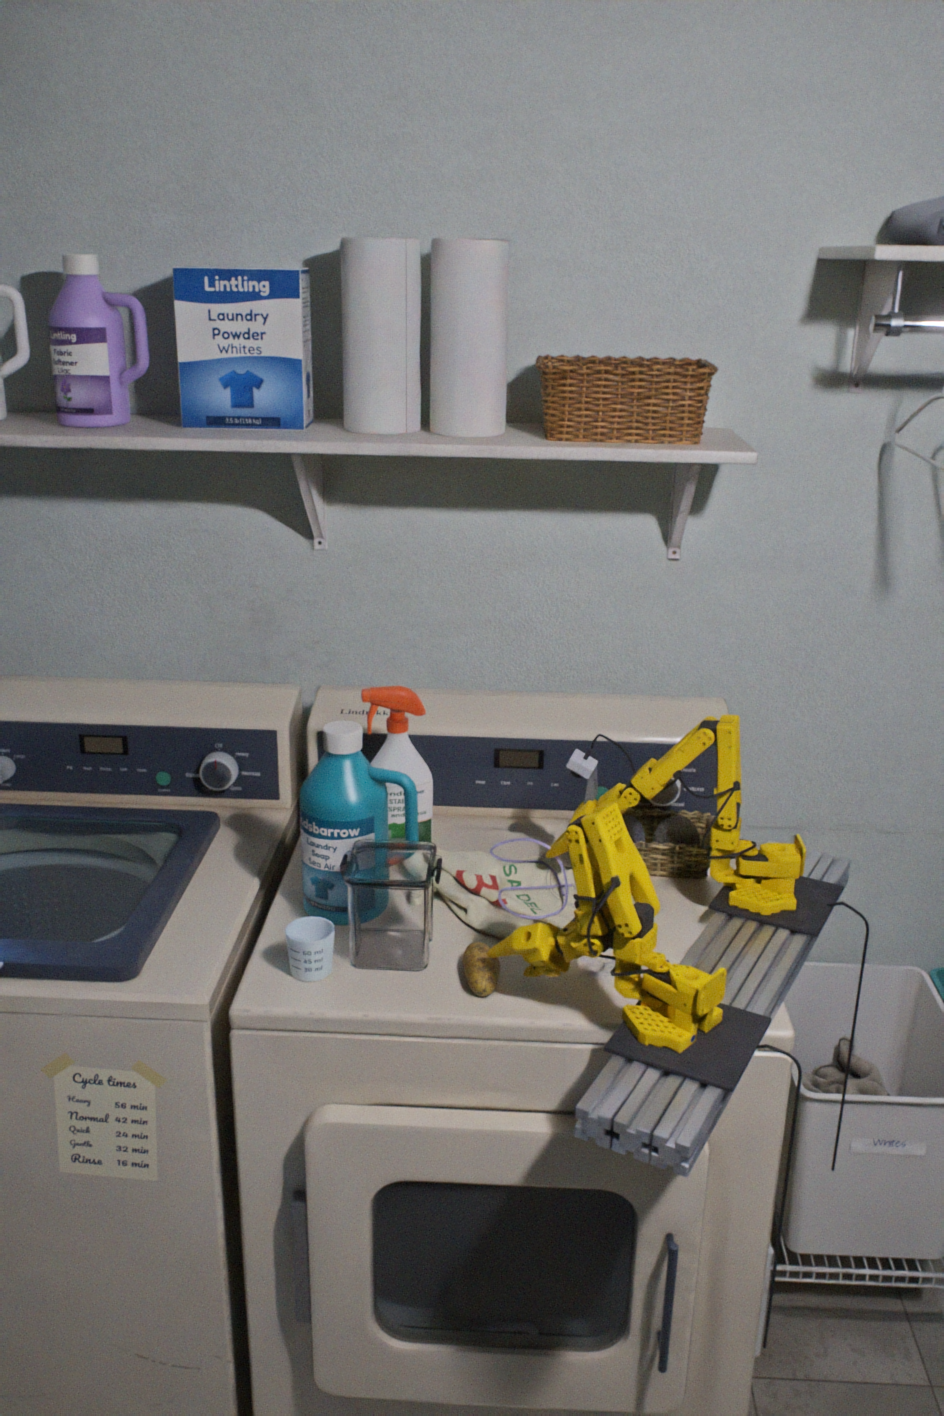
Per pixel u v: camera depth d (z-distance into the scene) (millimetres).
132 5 1836
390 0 1818
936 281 1914
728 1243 1577
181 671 2199
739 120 1850
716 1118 1300
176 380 2023
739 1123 1512
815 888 1704
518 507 2068
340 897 1658
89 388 1854
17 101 1890
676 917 1716
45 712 2001
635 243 1917
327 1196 1537
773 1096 1496
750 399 1989
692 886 1801
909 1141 1973
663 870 1821
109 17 1843
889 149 1854
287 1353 1679
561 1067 1496
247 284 1816
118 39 1853
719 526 2063
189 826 1906
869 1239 2055
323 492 2063
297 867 1837
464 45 1834
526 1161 1503
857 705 2159
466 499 2068
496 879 1764
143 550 2125
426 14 1822
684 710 2013
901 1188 2010
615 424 1811
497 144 1878
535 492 2058
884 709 2159
